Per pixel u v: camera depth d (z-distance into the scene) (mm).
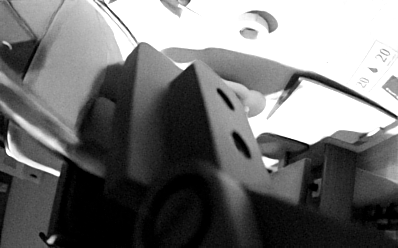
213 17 354
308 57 367
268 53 400
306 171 561
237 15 334
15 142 428
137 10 316
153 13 317
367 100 398
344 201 633
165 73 53
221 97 51
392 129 442
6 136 429
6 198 2531
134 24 416
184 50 466
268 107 596
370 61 294
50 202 2520
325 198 641
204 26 382
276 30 336
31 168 2238
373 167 2581
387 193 3478
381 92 349
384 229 4487
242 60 446
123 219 51
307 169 562
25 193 2559
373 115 420
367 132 503
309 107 497
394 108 367
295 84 433
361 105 407
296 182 586
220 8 329
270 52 395
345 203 631
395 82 295
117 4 300
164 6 290
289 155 819
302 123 583
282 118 590
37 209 2511
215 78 52
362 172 2910
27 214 2505
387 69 283
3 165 2125
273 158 949
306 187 553
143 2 298
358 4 193
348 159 659
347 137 573
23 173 2121
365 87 364
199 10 346
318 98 450
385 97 355
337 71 366
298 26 308
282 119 596
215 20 360
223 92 50
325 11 253
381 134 463
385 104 374
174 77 55
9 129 418
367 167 2662
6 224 2492
